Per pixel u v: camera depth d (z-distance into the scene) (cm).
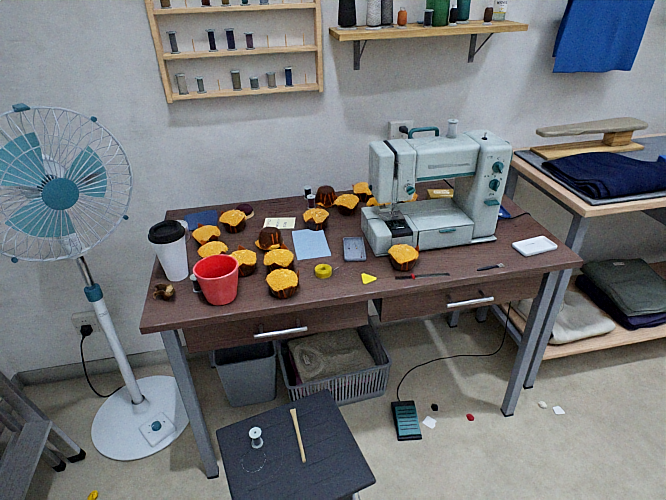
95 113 134.4
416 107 154.5
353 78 144.7
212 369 189.9
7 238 149.6
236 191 157.6
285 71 136.2
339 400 169.7
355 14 127.4
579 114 169.6
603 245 211.3
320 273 118.6
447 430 163.2
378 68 144.6
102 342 181.2
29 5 117.0
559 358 191.0
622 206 129.4
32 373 181.4
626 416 166.6
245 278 120.0
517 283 129.1
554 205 191.6
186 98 132.9
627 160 141.6
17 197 143.0
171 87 134.3
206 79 135.7
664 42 160.7
